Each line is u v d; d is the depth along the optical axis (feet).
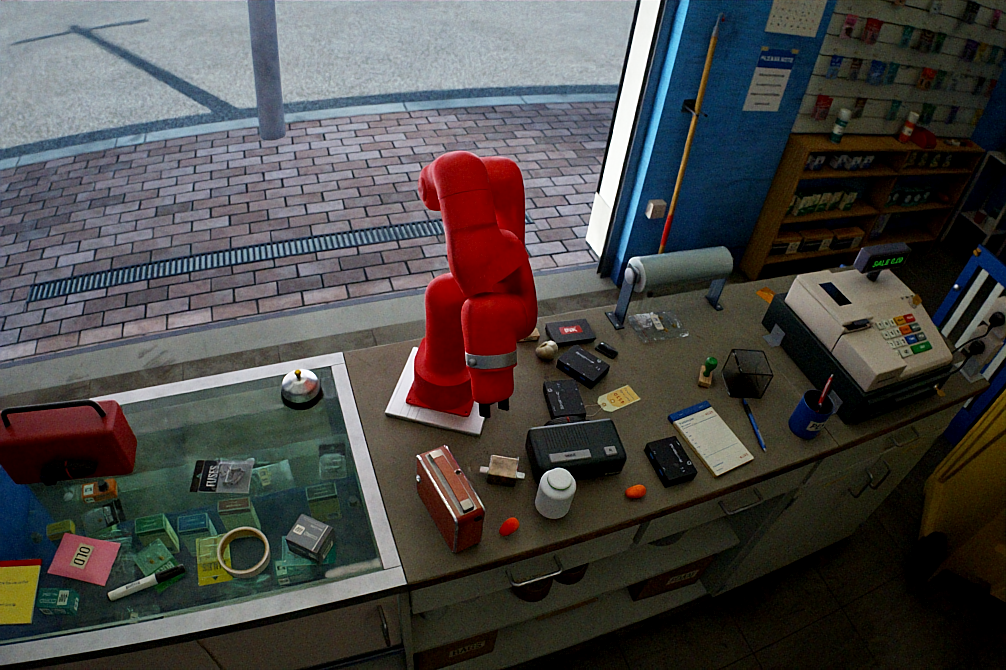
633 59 8.503
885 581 6.843
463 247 2.993
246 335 8.543
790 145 9.314
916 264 12.196
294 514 4.957
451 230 3.021
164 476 6.787
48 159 11.474
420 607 3.697
